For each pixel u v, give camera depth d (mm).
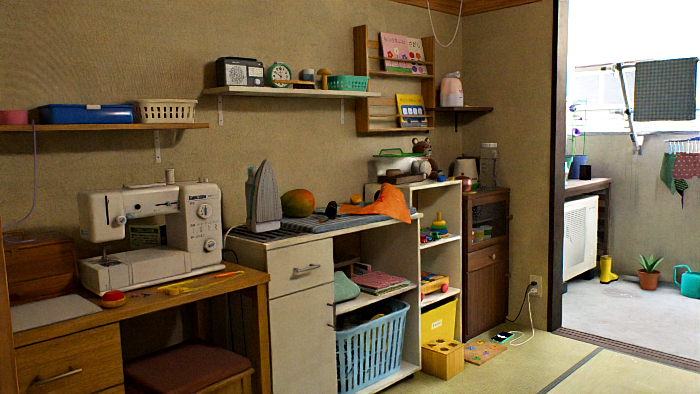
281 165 2337
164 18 1929
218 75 2014
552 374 2491
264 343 1735
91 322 1341
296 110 2374
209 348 1788
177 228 1714
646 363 2580
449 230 2836
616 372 2495
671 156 3450
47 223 1709
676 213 3794
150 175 1933
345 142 2596
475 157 3224
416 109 2900
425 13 2951
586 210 3858
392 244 2526
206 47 2051
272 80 2083
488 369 2559
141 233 1809
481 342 2848
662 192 3845
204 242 1717
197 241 1700
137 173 1899
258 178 1939
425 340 2658
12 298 1457
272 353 1858
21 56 1628
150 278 1584
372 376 2311
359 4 2598
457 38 3174
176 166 2000
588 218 3893
